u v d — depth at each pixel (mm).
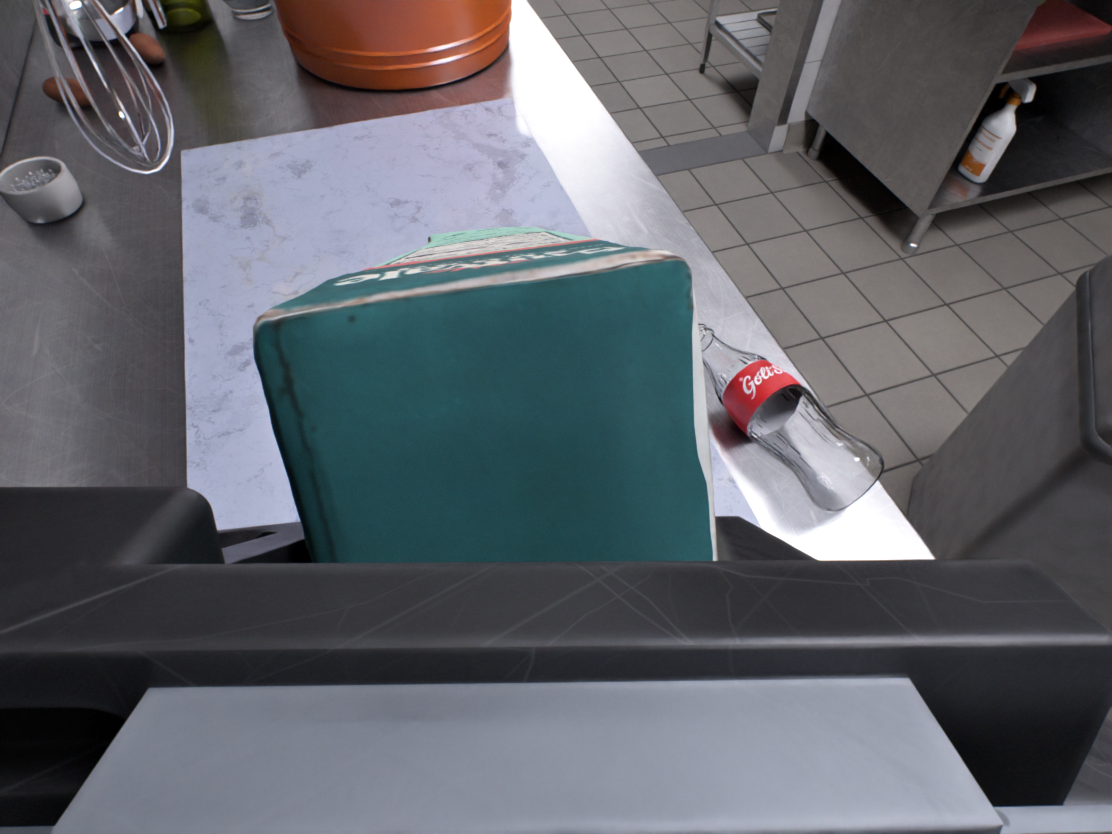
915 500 1438
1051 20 1761
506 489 61
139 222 621
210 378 509
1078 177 2001
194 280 573
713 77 2627
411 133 718
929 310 1860
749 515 447
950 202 1894
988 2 1533
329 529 60
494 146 706
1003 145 1853
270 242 605
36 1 361
